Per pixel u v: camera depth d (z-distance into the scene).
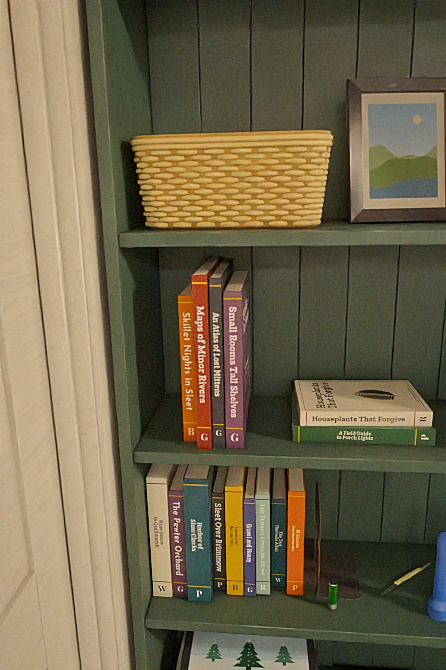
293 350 1.035
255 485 0.970
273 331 1.029
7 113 0.669
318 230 0.747
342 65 0.898
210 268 0.838
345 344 1.026
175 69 0.926
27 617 0.735
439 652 1.178
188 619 0.933
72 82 0.694
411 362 1.017
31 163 0.711
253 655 1.048
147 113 0.925
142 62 0.889
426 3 0.862
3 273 0.663
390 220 0.827
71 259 0.751
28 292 0.729
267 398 1.049
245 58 0.910
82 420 0.814
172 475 0.977
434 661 1.186
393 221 0.828
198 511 0.922
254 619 0.930
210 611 0.950
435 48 0.877
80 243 0.745
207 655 1.050
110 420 0.844
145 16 0.905
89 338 0.783
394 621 0.920
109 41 0.720
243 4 0.889
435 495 1.082
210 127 0.945
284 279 1.001
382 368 1.026
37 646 0.766
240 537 0.953
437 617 0.917
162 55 0.923
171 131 0.953
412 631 0.898
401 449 0.842
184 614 0.944
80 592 0.885
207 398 0.832
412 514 1.099
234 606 0.960
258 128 0.937
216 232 0.751
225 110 0.935
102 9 0.691
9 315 0.679
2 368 0.680
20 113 0.702
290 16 0.887
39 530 0.769
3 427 0.685
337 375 1.038
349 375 1.036
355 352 1.023
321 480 1.100
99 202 0.779
